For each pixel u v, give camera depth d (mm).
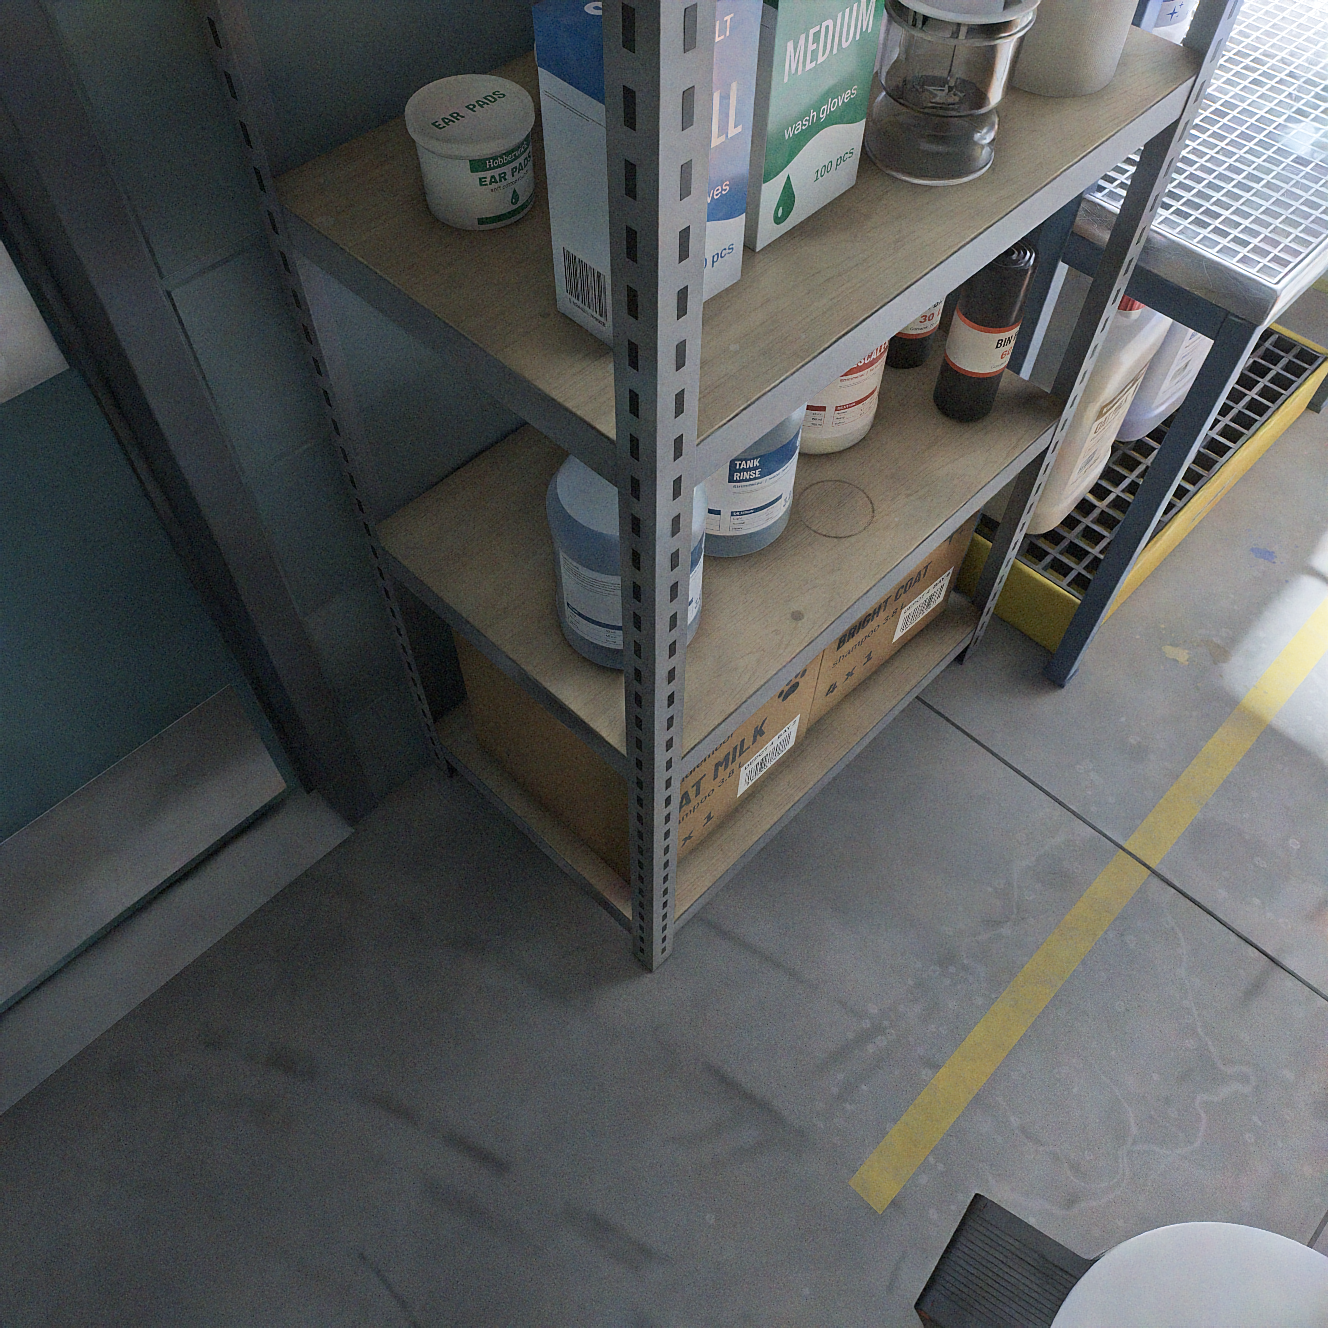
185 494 1090
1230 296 1224
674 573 851
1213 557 1947
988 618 1751
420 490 1318
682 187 587
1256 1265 803
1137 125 1004
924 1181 1388
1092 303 1296
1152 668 1817
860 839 1645
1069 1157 1405
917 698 1780
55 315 963
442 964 1536
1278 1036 1491
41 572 1126
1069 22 957
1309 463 2073
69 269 895
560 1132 1417
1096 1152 1409
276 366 1059
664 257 612
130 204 868
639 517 795
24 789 1281
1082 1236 1356
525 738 1430
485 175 855
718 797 1469
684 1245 1347
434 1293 1317
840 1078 1456
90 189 833
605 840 1449
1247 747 1736
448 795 1679
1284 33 1487
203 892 1586
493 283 858
